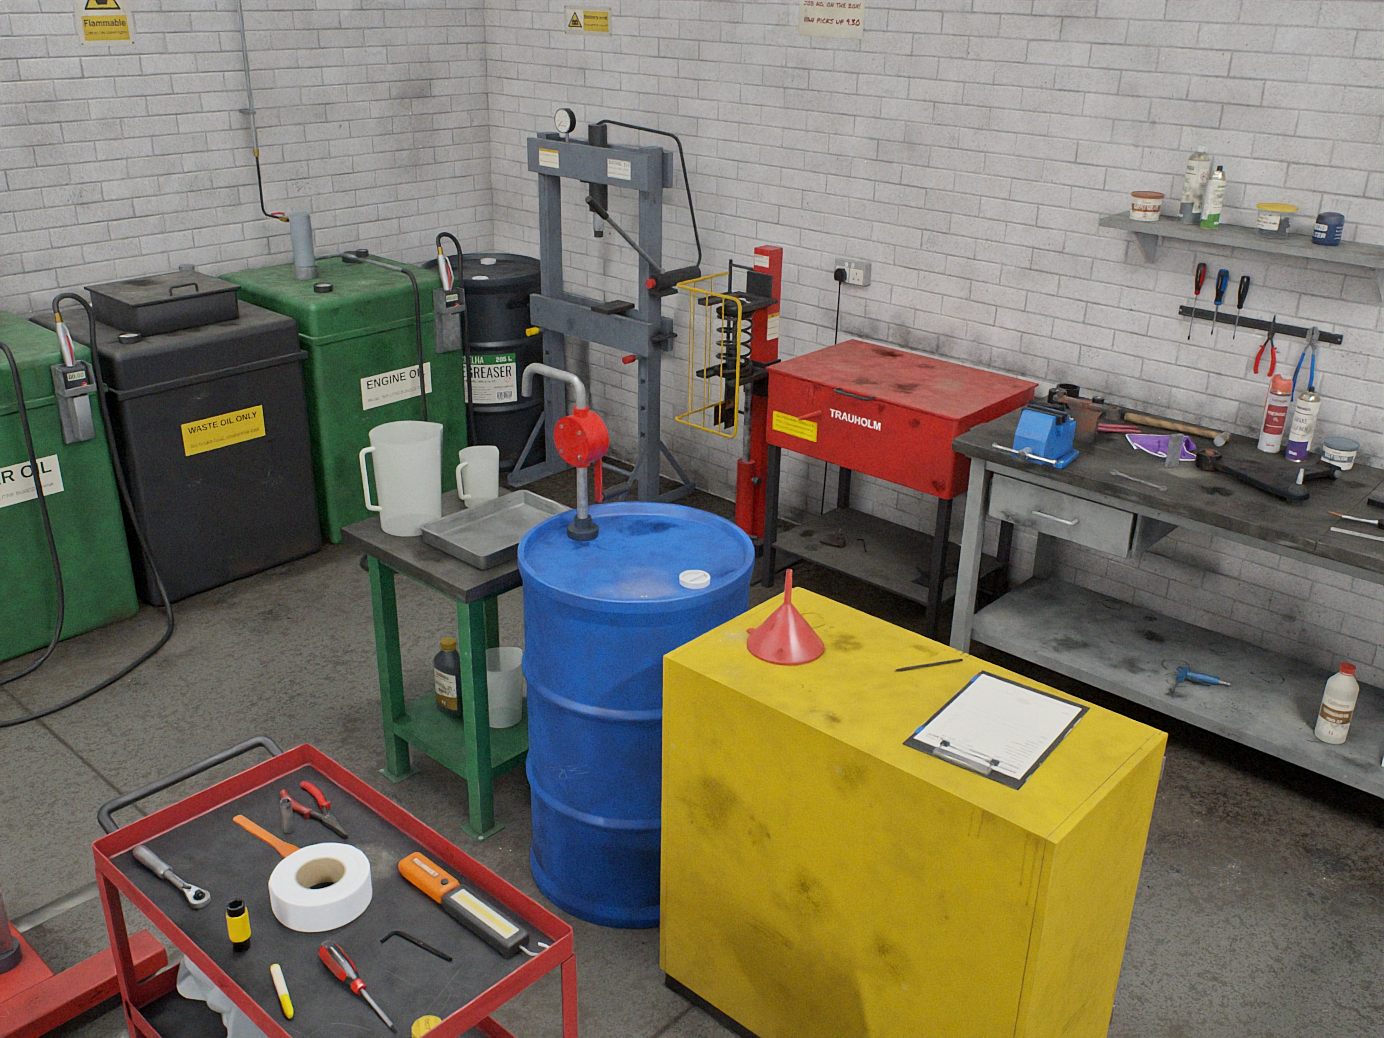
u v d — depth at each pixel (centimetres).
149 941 296.0
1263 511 347.2
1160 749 239.7
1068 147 419.3
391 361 512.8
